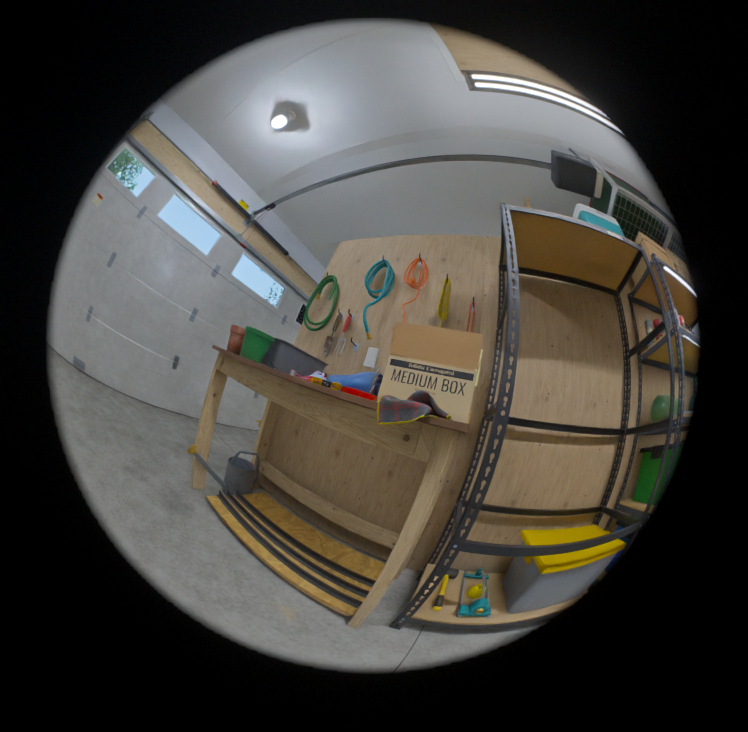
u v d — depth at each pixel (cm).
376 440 52.7
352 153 145.9
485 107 67.2
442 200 173.8
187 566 21.9
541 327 94.4
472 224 187.7
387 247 158.4
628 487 31.1
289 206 229.7
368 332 125.6
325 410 61.6
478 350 72.0
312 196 208.8
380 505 94.1
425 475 44.4
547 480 66.0
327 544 76.8
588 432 61.8
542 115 46.1
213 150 129.2
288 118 103.8
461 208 174.4
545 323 93.9
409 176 158.8
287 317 299.3
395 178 165.2
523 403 86.6
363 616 27.3
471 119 83.3
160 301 138.7
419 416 44.7
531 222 74.0
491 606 25.0
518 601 18.7
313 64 48.5
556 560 23.9
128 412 87.9
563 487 59.7
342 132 123.8
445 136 107.5
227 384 224.9
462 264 127.6
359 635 19.9
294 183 191.4
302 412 64.5
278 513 90.8
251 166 165.1
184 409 172.0
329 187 192.3
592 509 41.4
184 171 112.5
